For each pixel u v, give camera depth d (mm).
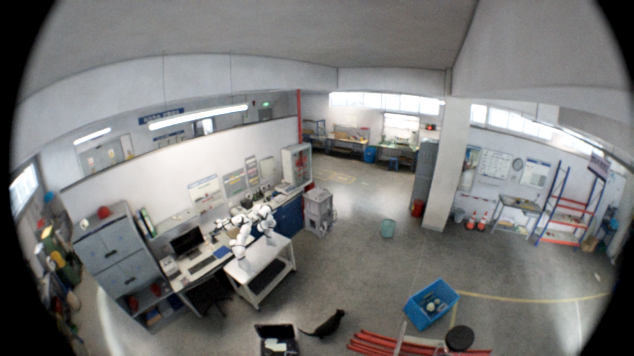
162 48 1097
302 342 1716
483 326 1425
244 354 1436
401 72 3401
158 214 1855
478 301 1857
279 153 3731
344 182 5978
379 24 1225
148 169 1700
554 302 959
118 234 1104
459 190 3775
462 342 908
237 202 3039
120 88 986
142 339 1005
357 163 7491
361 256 3184
